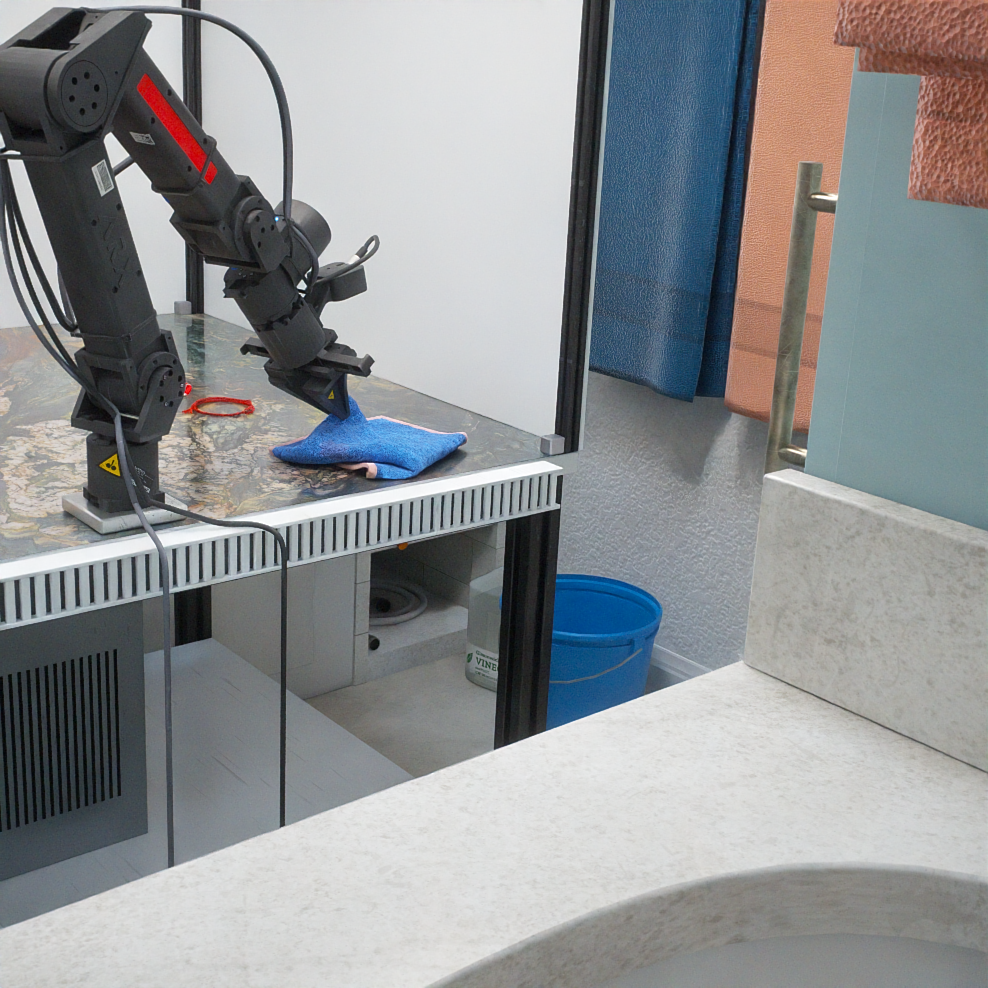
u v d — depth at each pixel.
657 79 2.259
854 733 0.671
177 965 0.485
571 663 2.334
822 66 2.031
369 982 0.482
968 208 0.628
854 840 0.582
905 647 0.661
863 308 0.676
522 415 1.639
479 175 1.632
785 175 2.107
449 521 1.444
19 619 1.185
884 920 0.572
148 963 0.486
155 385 1.257
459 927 0.513
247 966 0.487
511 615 1.629
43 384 1.729
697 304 2.251
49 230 1.192
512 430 1.640
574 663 2.333
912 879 0.566
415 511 1.413
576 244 1.499
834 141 2.036
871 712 0.682
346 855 0.553
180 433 1.562
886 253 0.662
